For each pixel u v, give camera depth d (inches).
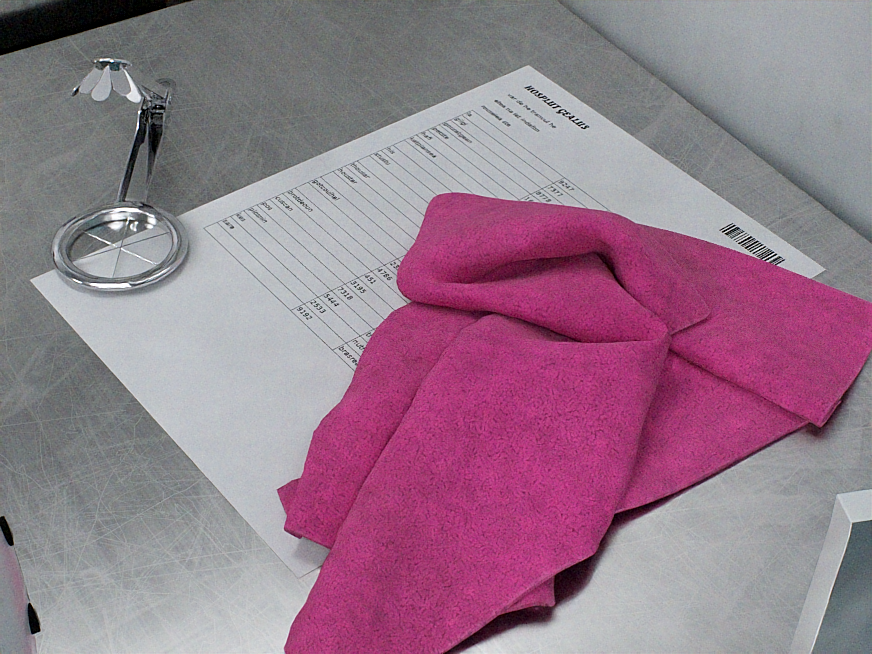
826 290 27.51
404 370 24.62
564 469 23.41
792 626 22.20
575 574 22.76
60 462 24.05
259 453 24.31
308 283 27.33
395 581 21.97
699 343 25.79
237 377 25.54
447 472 23.22
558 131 30.97
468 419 23.70
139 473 23.93
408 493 22.83
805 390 25.09
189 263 27.62
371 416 23.96
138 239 28.06
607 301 25.43
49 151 29.95
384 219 28.72
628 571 22.84
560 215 26.10
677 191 29.64
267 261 27.73
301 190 29.28
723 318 26.46
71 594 22.20
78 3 33.70
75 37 32.94
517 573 22.16
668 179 29.92
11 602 9.09
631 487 23.70
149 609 22.05
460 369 24.16
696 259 27.97
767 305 27.13
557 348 24.49
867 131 29.86
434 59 32.77
